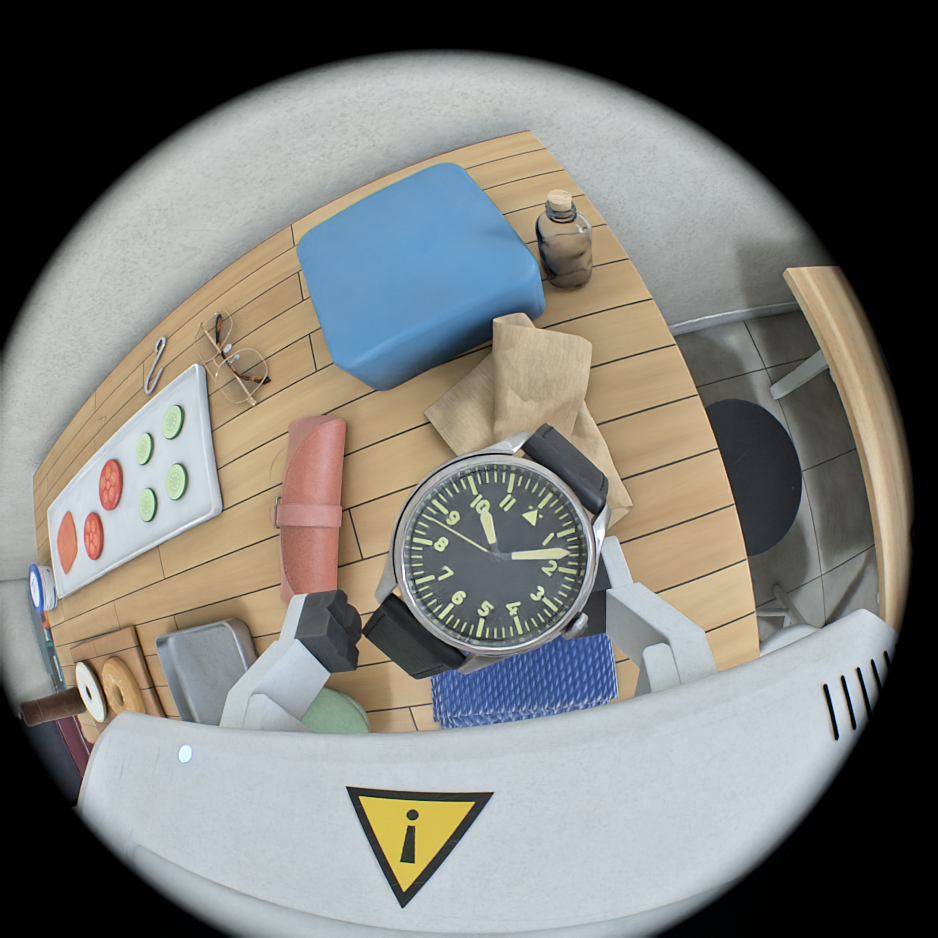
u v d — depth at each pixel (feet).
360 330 0.900
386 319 0.882
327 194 1.214
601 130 1.019
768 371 3.164
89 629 1.624
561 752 0.186
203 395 1.272
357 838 0.174
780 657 0.174
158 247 1.084
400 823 0.176
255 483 1.229
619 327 0.931
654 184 1.366
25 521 2.675
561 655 0.951
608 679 0.926
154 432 1.387
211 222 1.110
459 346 1.000
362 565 1.123
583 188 1.428
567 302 0.967
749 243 1.835
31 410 1.463
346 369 0.929
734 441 2.097
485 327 0.948
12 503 2.210
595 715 0.198
